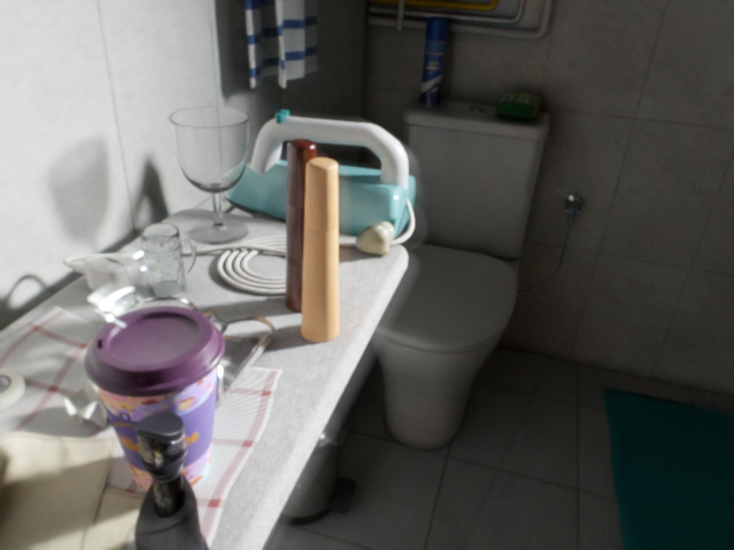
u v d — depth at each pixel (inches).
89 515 15.89
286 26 38.94
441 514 57.46
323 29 54.17
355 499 58.48
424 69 62.61
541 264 73.73
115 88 29.59
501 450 64.89
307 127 31.46
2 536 15.28
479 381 74.63
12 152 24.51
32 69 24.70
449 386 57.16
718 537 56.45
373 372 75.16
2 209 24.55
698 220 66.06
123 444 15.59
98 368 14.29
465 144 62.23
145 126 32.37
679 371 75.11
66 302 24.65
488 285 58.78
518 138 66.84
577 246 71.36
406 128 63.37
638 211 67.44
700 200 65.04
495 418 69.10
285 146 50.83
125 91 30.33
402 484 60.30
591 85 62.84
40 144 25.80
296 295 24.39
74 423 18.84
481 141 61.60
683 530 56.81
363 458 62.99
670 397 73.72
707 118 61.20
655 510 58.53
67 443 17.92
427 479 61.00
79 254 29.32
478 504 58.66
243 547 15.53
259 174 33.56
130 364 14.16
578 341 77.20
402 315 53.56
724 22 57.08
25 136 24.97
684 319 71.78
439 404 59.90
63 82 26.38
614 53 60.87
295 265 23.76
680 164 63.93
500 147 61.34
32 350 21.81
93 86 28.15
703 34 57.99
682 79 60.23
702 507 59.32
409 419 62.13
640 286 71.43
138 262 25.43
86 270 24.96
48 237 27.20
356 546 54.10
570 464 63.63
